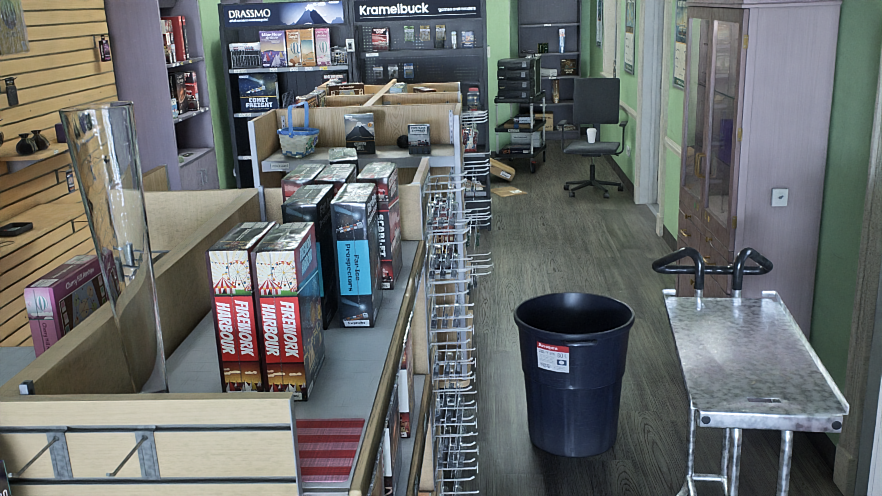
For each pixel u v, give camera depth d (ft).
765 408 6.228
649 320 15.917
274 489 3.606
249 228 4.746
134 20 17.340
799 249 11.094
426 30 22.129
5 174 13.670
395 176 6.427
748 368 6.890
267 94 21.807
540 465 11.163
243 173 22.794
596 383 10.893
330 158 6.790
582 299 12.020
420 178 7.641
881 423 5.816
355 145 12.413
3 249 11.849
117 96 17.741
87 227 16.304
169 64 17.835
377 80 22.727
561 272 18.852
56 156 15.199
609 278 18.334
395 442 5.981
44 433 3.582
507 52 30.977
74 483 3.657
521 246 20.918
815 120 10.604
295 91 22.921
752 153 10.762
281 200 7.458
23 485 3.662
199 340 5.416
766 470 10.845
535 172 29.551
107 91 17.282
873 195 9.371
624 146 27.176
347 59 21.320
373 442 4.078
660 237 21.220
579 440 11.182
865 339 9.646
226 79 21.557
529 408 11.548
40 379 3.783
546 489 10.617
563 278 18.450
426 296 7.919
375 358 5.039
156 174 8.543
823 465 10.907
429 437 8.064
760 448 11.366
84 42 16.344
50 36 15.081
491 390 13.341
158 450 3.579
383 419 4.446
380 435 4.319
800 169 10.790
